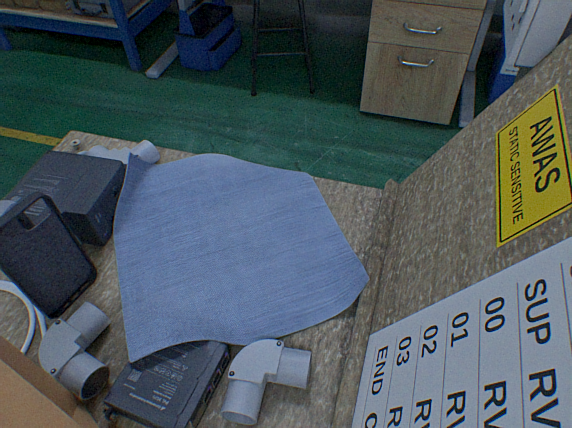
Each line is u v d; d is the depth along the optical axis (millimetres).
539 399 244
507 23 501
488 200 390
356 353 440
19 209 412
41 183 560
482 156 439
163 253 558
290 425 426
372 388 402
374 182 1781
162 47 2528
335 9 2511
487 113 477
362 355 442
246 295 516
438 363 336
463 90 2135
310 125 2033
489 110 476
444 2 1601
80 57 2465
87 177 566
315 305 511
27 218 494
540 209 322
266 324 491
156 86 2262
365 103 2010
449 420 296
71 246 495
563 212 301
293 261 548
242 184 638
